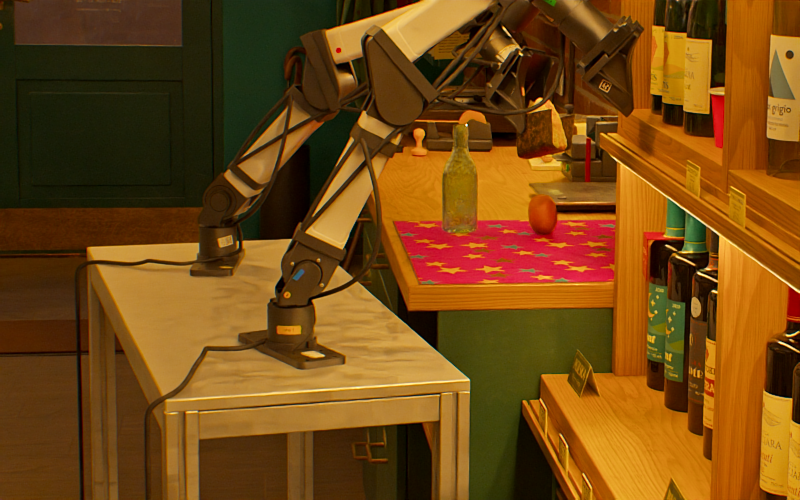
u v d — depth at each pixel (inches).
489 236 125.31
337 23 278.92
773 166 84.86
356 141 97.45
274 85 297.81
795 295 83.23
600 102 185.23
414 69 97.21
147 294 113.34
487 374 110.91
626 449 96.38
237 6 294.53
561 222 131.69
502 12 98.41
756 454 87.08
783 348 82.93
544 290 110.68
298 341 98.89
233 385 92.86
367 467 166.84
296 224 291.76
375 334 104.60
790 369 82.88
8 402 211.53
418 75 97.29
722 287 85.50
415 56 97.92
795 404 79.05
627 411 103.64
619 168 109.32
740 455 86.92
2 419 204.69
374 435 156.68
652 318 107.78
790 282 70.87
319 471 189.32
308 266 97.91
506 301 110.31
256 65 296.69
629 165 101.03
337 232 98.55
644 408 104.36
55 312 257.28
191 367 96.16
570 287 110.98
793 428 79.29
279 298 97.86
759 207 79.28
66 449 194.36
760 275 85.62
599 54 101.33
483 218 132.79
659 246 106.87
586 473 96.20
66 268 287.45
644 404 105.20
